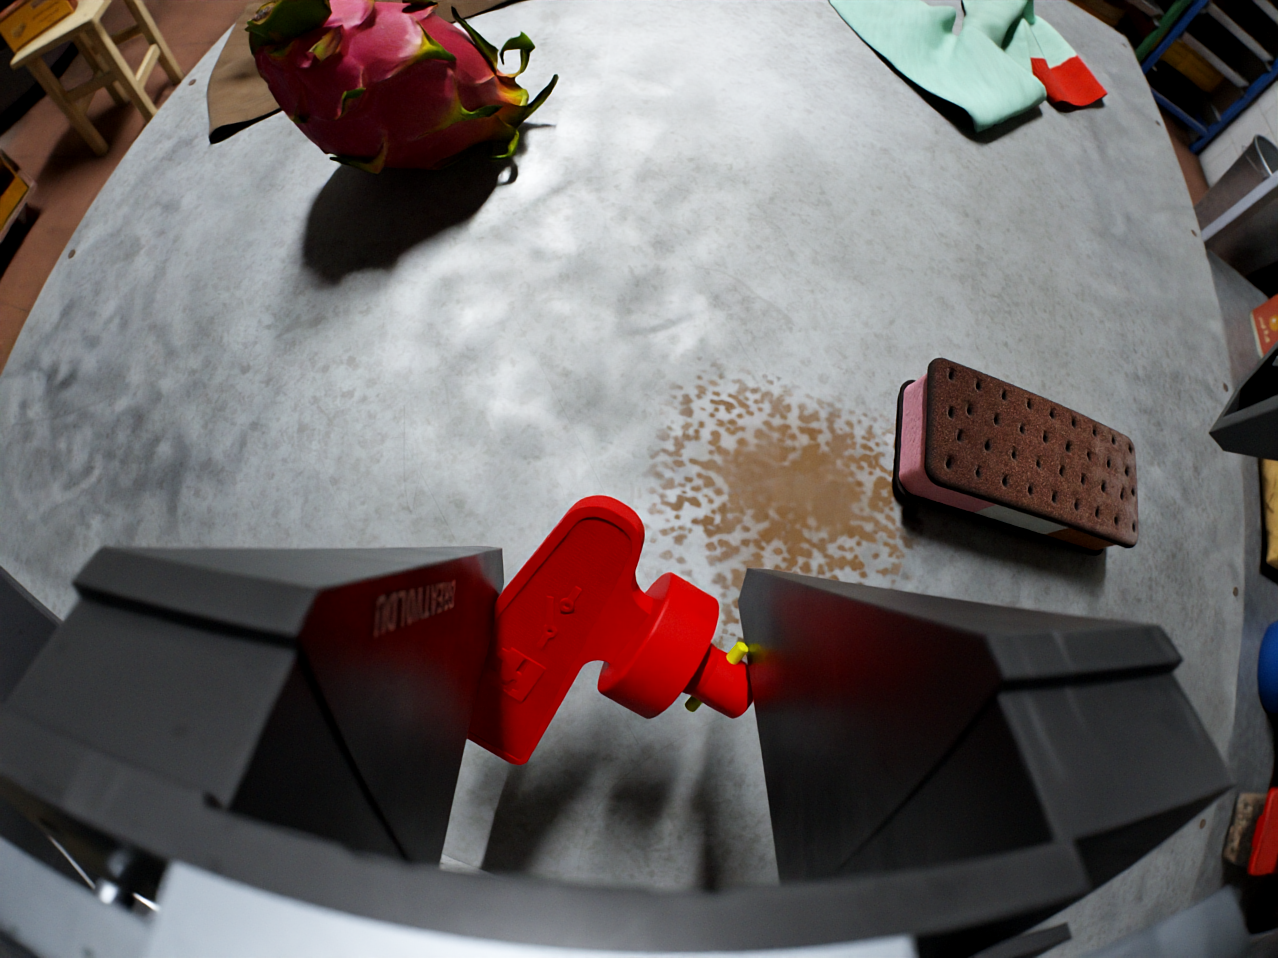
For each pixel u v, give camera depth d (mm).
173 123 249
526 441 217
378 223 237
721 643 203
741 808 189
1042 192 280
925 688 53
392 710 61
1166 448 244
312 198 239
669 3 293
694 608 118
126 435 203
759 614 119
